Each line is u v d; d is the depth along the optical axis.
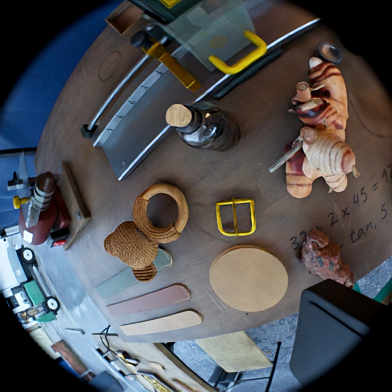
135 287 0.314
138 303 0.316
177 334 0.296
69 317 2.980
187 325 0.276
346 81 0.137
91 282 0.387
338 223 0.170
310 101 0.122
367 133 0.140
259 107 0.187
